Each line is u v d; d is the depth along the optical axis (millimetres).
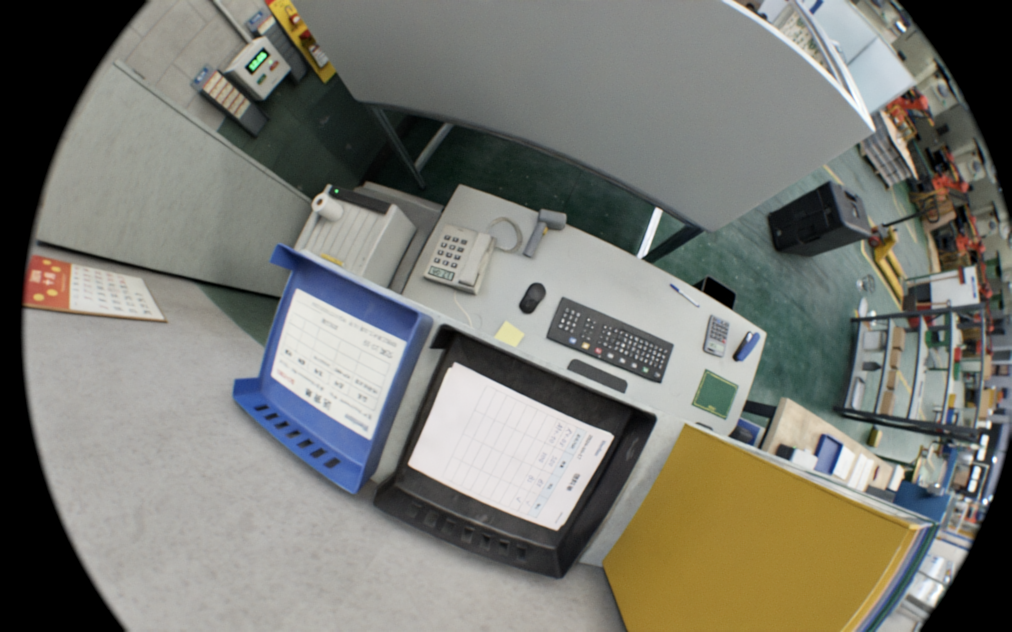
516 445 318
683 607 152
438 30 453
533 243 921
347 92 1077
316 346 325
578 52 430
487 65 553
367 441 320
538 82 565
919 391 759
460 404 320
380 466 322
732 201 627
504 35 438
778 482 151
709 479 232
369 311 329
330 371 324
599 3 288
